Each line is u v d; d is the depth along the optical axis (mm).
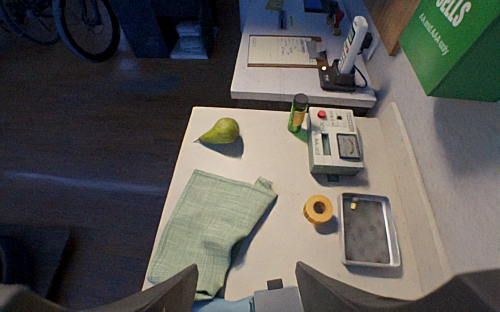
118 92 1854
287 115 530
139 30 1848
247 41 699
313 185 434
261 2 852
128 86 1893
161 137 1594
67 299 1042
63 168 1455
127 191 1369
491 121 264
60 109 1757
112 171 1444
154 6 1663
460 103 314
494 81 230
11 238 1069
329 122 462
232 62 2055
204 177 441
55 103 1796
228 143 487
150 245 1197
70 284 1079
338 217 392
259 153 473
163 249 368
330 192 426
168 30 1990
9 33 2478
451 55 222
